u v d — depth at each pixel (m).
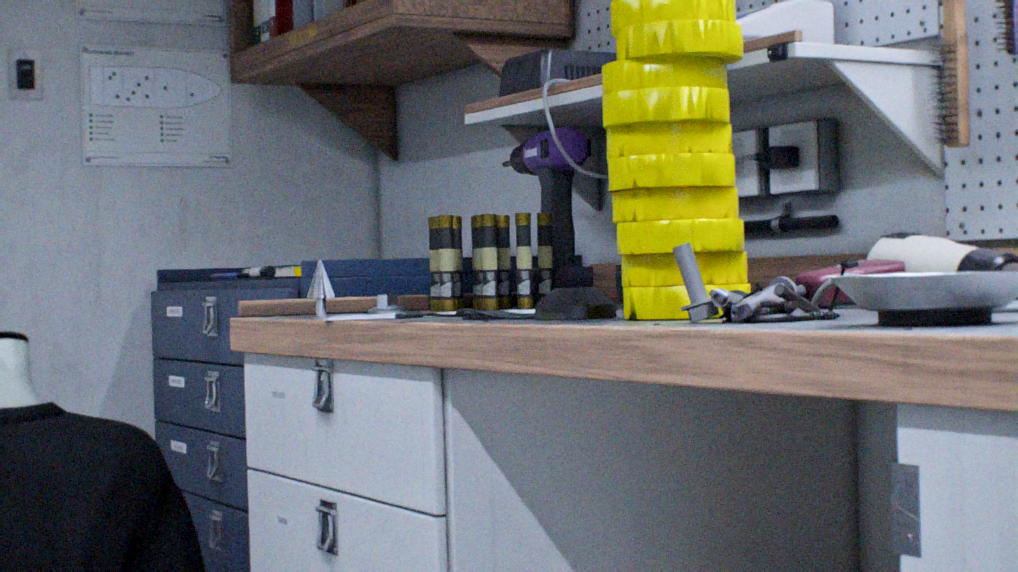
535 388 1.639
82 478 2.154
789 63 1.673
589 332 1.304
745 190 1.982
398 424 1.659
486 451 1.609
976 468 0.954
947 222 1.713
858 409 1.859
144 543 2.226
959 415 0.965
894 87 1.692
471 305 2.236
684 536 1.733
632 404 1.700
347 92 2.893
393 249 2.973
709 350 1.162
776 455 1.800
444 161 2.782
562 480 1.654
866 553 1.853
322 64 2.613
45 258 2.706
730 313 1.311
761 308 1.271
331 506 1.816
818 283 1.617
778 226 1.954
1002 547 0.937
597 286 2.332
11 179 2.678
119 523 2.178
